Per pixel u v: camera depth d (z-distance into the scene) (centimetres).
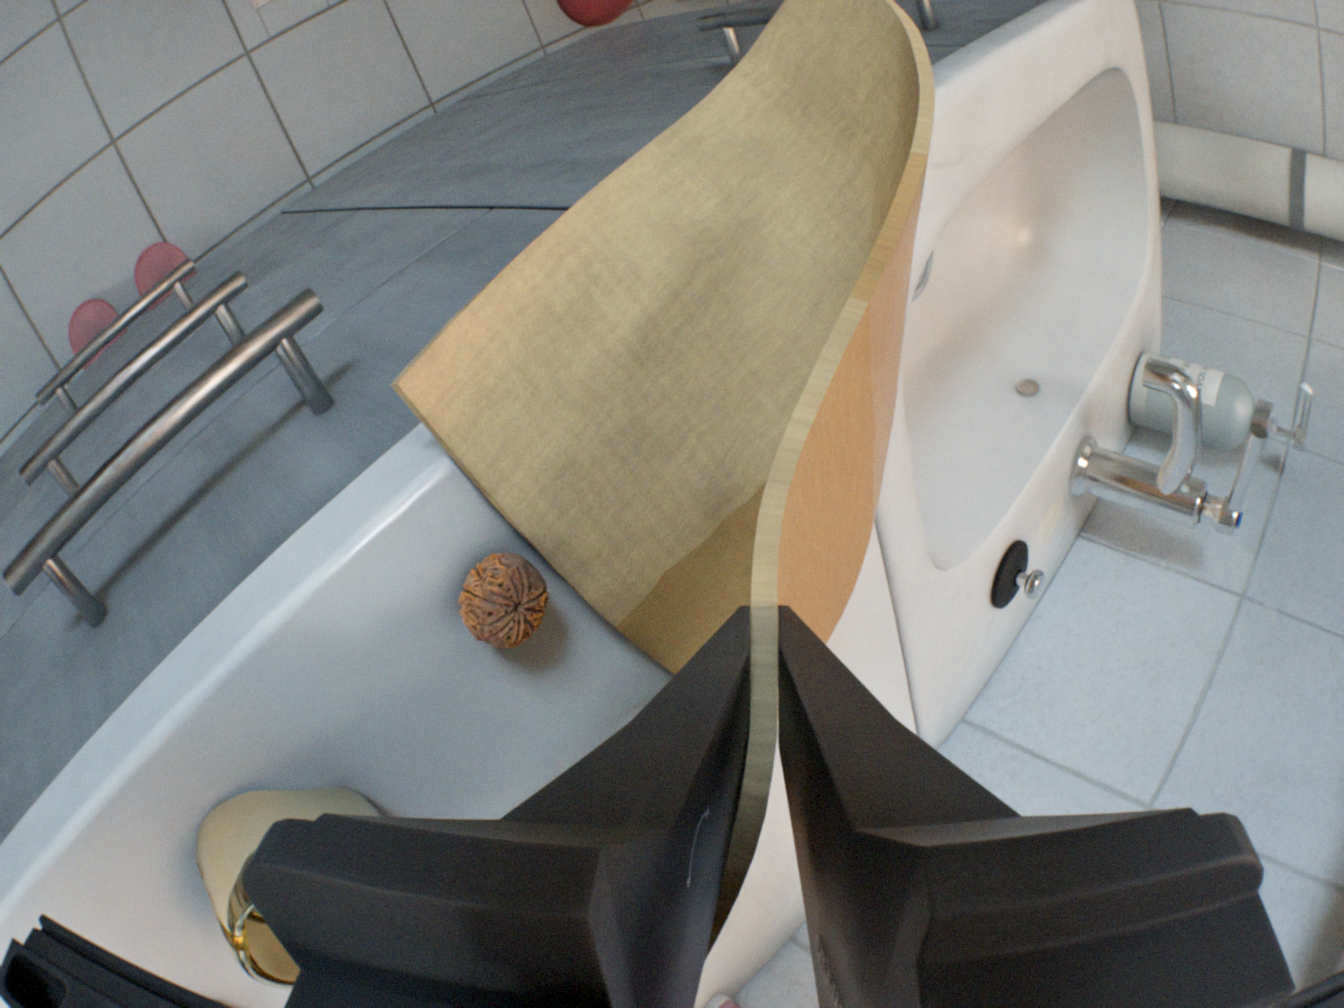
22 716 21.2
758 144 24.3
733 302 24.5
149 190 73.0
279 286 47.3
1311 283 73.3
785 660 10.4
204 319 35.8
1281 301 73.2
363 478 21.0
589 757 8.2
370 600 19.7
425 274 36.5
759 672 11.8
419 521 20.1
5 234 60.5
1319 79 66.1
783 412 25.6
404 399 18.9
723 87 24.0
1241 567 53.2
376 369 29.9
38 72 55.9
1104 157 57.1
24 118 57.0
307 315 27.0
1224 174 78.5
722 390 24.6
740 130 24.3
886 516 36.5
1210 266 82.3
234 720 17.5
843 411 15.5
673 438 23.8
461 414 19.8
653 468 23.6
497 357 20.3
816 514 15.6
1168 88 86.9
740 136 24.3
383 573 19.7
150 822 16.0
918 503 38.7
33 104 57.2
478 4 94.3
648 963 6.3
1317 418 59.7
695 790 7.9
